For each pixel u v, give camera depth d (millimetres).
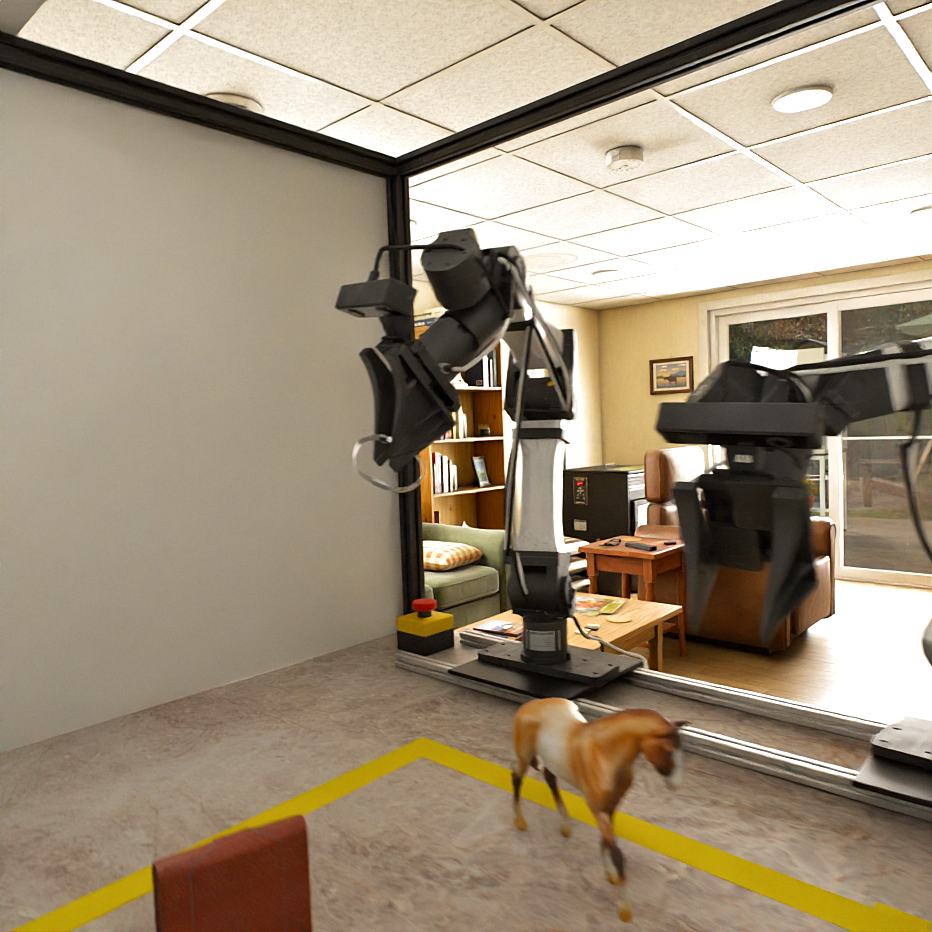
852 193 3295
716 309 5849
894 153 2802
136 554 992
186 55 1892
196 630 1056
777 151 2736
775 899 563
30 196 894
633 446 6379
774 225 3803
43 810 739
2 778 812
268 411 1137
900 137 2640
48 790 781
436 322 783
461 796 737
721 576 3745
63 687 928
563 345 1027
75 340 933
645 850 633
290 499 1168
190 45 1845
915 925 529
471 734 884
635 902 565
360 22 1768
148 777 802
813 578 613
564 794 733
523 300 862
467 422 5267
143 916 570
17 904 590
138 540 994
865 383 639
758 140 2619
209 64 1943
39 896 599
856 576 5299
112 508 969
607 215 3507
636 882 590
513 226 3642
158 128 1007
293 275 1167
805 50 1975
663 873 600
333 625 1232
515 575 1006
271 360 1140
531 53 1946
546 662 1012
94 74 924
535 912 558
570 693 933
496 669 1035
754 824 667
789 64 2058
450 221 3513
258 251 1122
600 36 1872
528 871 609
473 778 773
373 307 714
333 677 1106
